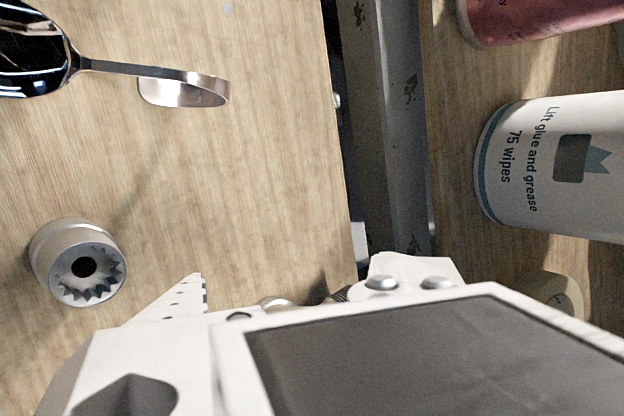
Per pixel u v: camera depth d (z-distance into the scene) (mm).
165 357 64
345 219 296
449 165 349
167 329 73
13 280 194
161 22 213
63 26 192
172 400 58
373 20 304
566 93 433
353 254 304
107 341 70
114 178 210
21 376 201
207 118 232
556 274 430
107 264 182
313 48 263
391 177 333
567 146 307
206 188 236
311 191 276
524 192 334
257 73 245
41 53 185
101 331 74
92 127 202
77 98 198
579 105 317
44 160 194
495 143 349
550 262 462
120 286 175
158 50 214
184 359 64
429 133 343
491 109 370
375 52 310
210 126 233
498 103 374
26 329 199
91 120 202
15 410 202
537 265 448
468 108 353
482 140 359
